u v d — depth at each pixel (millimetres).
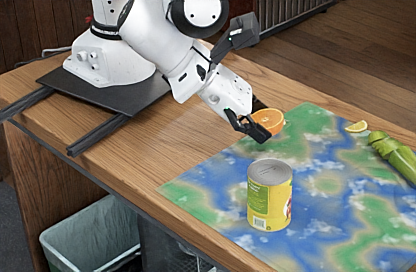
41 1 3655
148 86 1631
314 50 4143
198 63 1308
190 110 1591
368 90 3751
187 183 1371
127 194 1394
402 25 4391
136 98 1588
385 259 1183
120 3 1549
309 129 1513
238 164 1416
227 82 1362
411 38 4241
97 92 1616
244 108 1354
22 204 1914
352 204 1303
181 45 1308
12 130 1799
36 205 1951
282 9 4188
